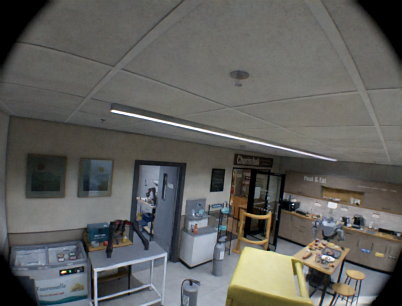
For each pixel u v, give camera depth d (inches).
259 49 17.88
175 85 30.56
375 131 43.88
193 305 92.31
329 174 212.58
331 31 13.28
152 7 13.40
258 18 13.58
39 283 75.96
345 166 200.23
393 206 155.51
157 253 104.56
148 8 13.53
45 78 30.35
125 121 77.48
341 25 12.44
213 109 43.60
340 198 201.50
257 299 56.27
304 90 26.42
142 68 25.02
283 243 216.87
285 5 11.79
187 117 56.17
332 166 210.68
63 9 13.15
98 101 45.48
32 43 18.18
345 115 35.16
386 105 25.90
